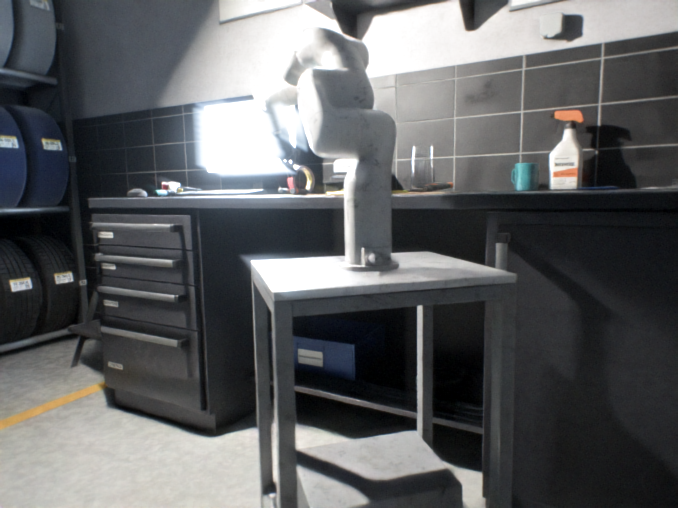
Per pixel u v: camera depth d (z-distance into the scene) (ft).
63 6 10.018
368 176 3.061
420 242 6.629
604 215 3.537
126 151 9.559
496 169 6.125
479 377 6.249
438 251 6.517
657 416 3.534
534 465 4.010
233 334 6.260
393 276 2.902
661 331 3.459
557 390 3.851
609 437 3.706
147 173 9.335
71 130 9.691
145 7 8.875
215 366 6.005
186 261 5.744
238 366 6.374
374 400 5.618
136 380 6.472
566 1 5.565
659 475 3.573
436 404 5.425
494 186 6.161
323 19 7.116
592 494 3.815
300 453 3.645
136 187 9.538
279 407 2.606
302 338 6.449
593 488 3.806
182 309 5.874
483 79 6.079
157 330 6.146
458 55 6.222
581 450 3.816
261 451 3.757
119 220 6.265
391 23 6.613
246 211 6.366
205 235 5.756
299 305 2.576
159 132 9.042
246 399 6.556
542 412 3.928
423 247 6.616
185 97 8.651
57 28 9.383
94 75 9.801
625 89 5.359
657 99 5.229
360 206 3.093
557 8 5.617
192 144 8.665
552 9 5.643
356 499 3.096
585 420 3.776
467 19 6.057
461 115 6.263
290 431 2.638
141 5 8.919
